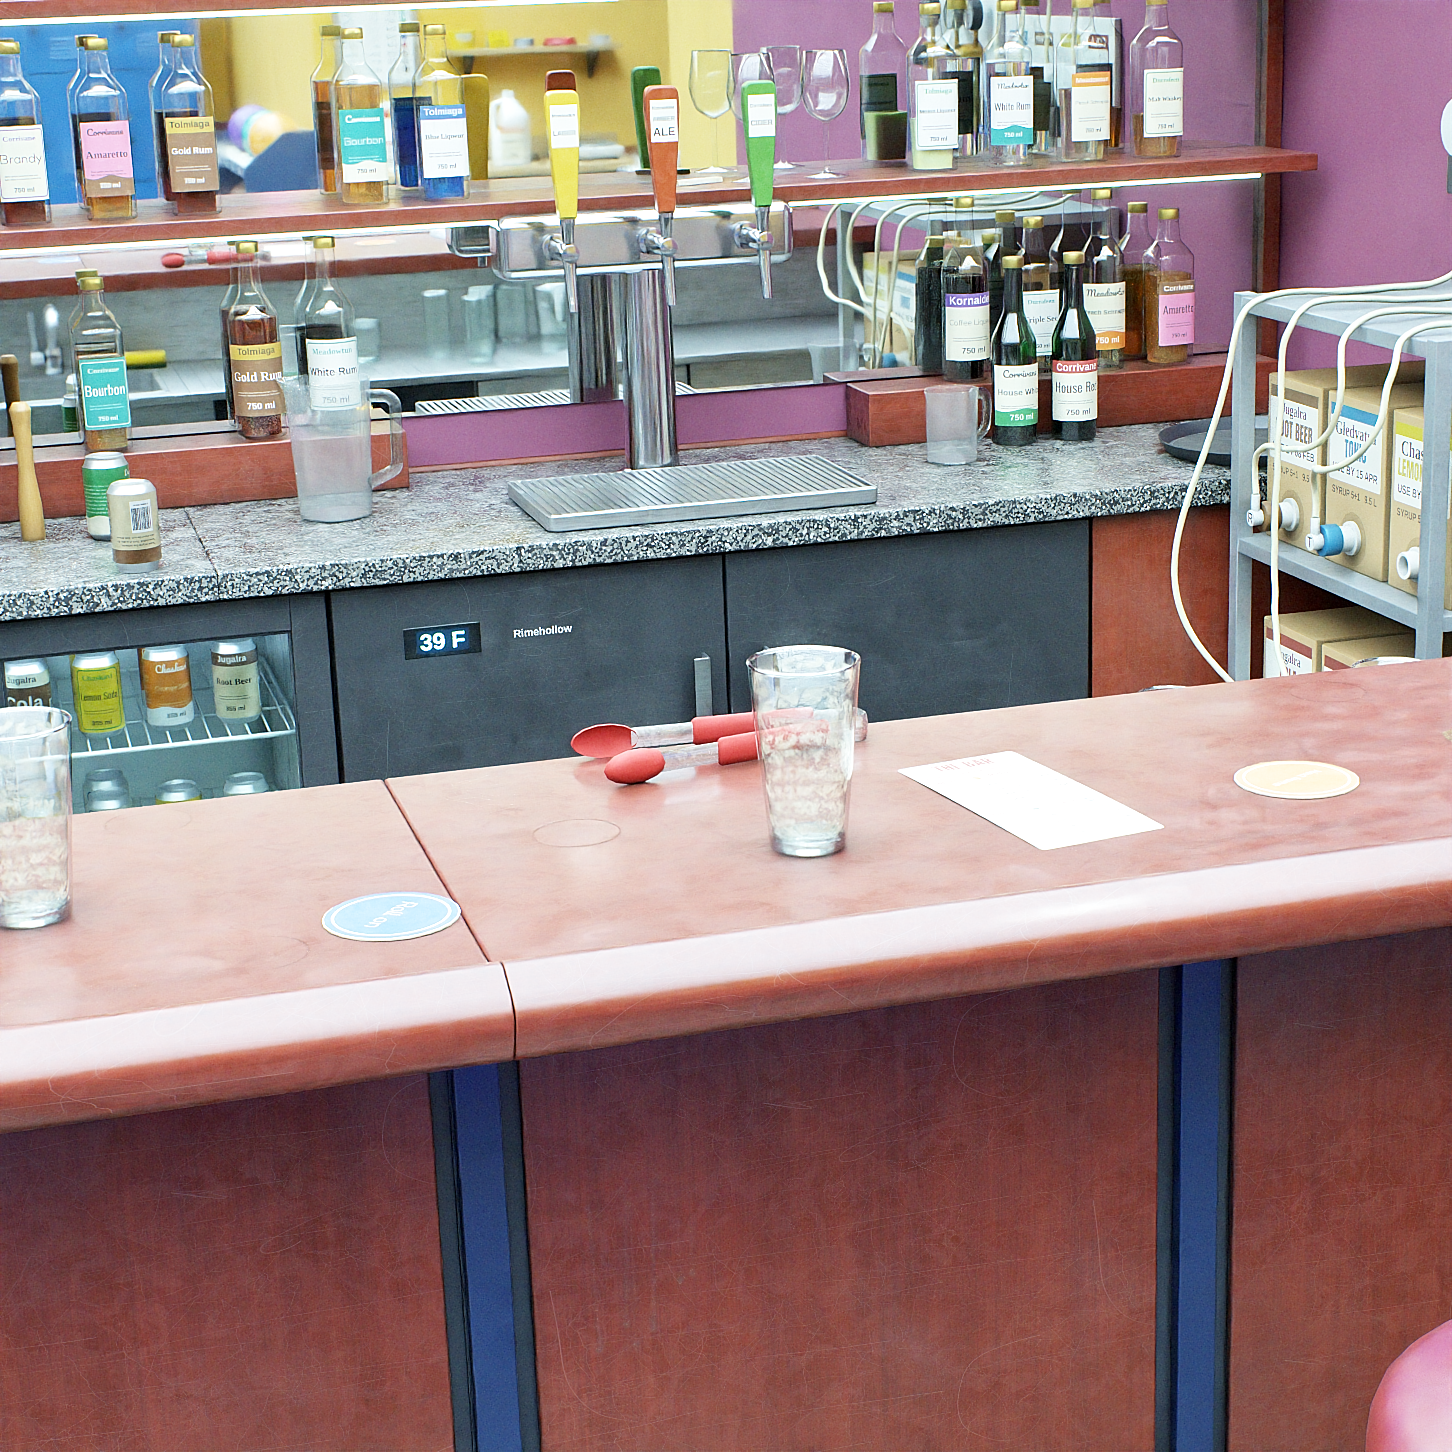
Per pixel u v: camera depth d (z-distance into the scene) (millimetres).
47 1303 2077
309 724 3823
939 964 1883
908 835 2109
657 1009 1832
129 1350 2106
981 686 4101
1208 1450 2412
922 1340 2306
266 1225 2111
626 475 4159
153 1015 1764
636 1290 2217
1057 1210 2311
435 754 3886
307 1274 2131
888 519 3967
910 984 1884
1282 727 2359
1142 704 2444
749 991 1847
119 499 3691
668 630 3937
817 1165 2234
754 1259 2240
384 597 3806
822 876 2024
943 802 2187
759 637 3980
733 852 2084
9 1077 1720
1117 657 4155
